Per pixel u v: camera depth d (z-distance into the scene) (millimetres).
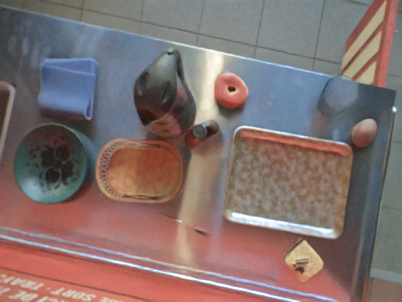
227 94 1183
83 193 1194
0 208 1192
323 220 1174
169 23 2382
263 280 1181
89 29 1218
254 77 1211
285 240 1187
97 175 1151
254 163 1182
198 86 1209
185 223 1189
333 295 1179
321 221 1174
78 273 1041
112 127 1203
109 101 1207
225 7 2386
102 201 1193
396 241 2318
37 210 1192
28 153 1176
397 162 2340
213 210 1191
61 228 1189
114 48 1215
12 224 1190
